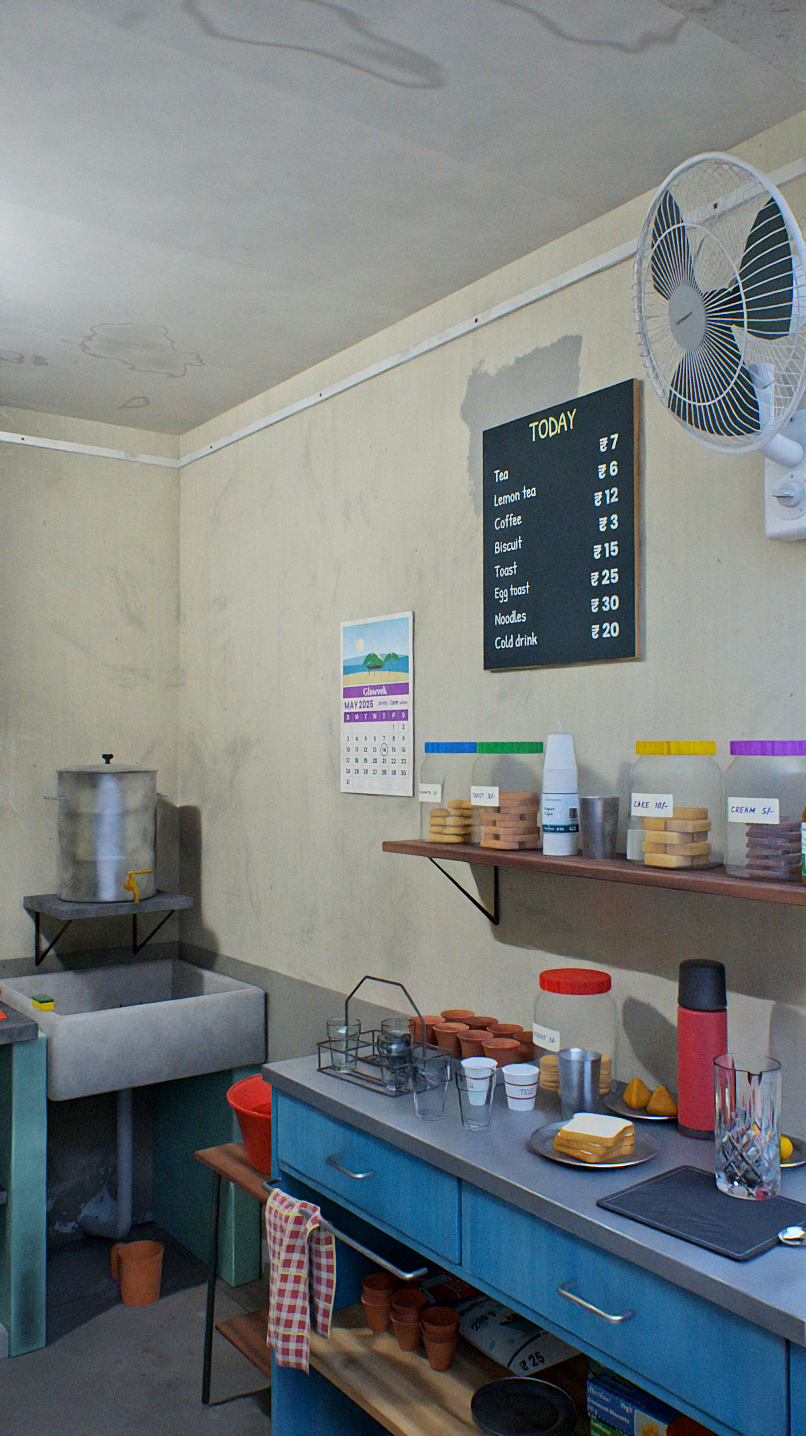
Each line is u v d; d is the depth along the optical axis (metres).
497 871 2.305
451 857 2.104
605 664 2.078
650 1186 1.534
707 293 1.595
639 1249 1.372
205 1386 2.494
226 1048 3.002
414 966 2.545
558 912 2.171
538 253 2.238
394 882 2.611
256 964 3.141
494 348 2.344
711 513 1.886
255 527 3.174
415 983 2.541
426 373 2.533
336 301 2.501
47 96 1.709
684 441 1.934
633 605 2.003
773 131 1.796
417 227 2.145
